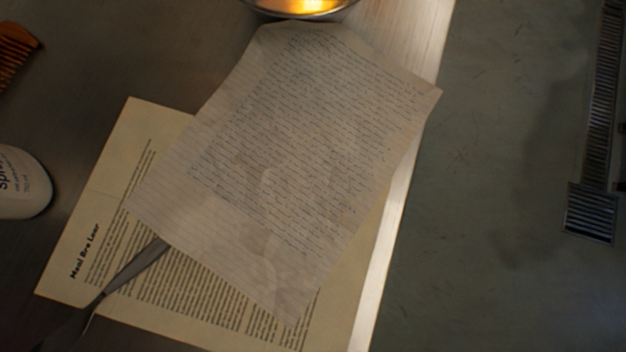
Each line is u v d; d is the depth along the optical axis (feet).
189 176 0.805
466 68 4.234
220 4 0.922
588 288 3.671
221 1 0.925
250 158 0.821
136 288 0.744
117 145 0.817
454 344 3.484
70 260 0.752
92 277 0.746
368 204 0.807
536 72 4.262
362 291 0.762
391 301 3.556
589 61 4.331
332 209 0.801
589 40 4.404
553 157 4.006
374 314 0.755
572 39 4.397
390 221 0.804
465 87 4.172
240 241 0.775
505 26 4.401
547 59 4.312
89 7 0.903
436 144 3.983
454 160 3.946
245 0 0.689
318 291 0.759
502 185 3.900
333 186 0.814
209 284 0.752
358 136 0.848
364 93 0.876
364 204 0.807
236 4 0.924
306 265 0.769
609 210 3.889
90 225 0.771
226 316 0.739
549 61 4.307
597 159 4.028
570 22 4.457
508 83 4.209
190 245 0.751
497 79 4.216
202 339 0.726
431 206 3.809
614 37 4.436
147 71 0.868
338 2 0.924
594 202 3.907
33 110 0.831
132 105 0.842
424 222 3.763
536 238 3.774
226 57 0.886
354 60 0.897
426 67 0.904
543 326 3.561
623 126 4.061
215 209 0.786
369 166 0.829
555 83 4.237
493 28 4.386
